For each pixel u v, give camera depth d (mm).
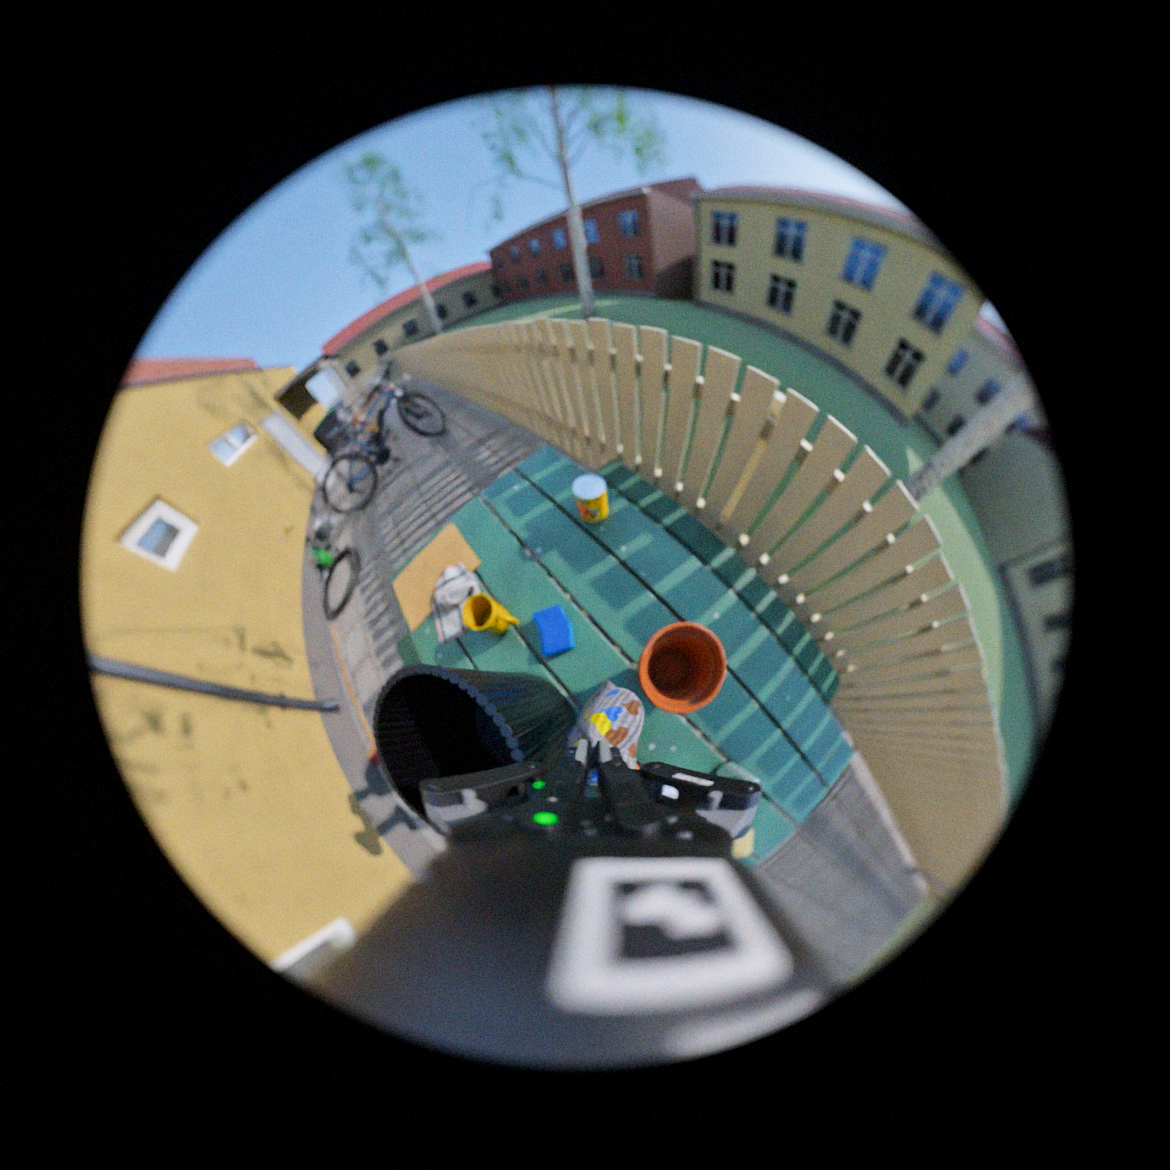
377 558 1743
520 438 1933
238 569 593
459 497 1785
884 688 382
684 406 679
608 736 148
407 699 295
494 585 641
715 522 1004
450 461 2001
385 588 1606
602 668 531
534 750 244
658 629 542
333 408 2497
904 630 273
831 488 420
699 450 788
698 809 56
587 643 555
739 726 425
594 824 51
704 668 423
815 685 619
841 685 695
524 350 994
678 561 590
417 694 313
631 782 71
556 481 736
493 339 1047
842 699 695
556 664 548
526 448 1863
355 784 771
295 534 1568
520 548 669
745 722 425
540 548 659
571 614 585
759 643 485
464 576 658
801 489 515
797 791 294
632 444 1081
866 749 487
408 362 3194
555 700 430
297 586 1367
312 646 1254
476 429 2137
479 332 1063
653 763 92
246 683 394
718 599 541
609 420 1062
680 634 430
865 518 337
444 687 371
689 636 429
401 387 2050
